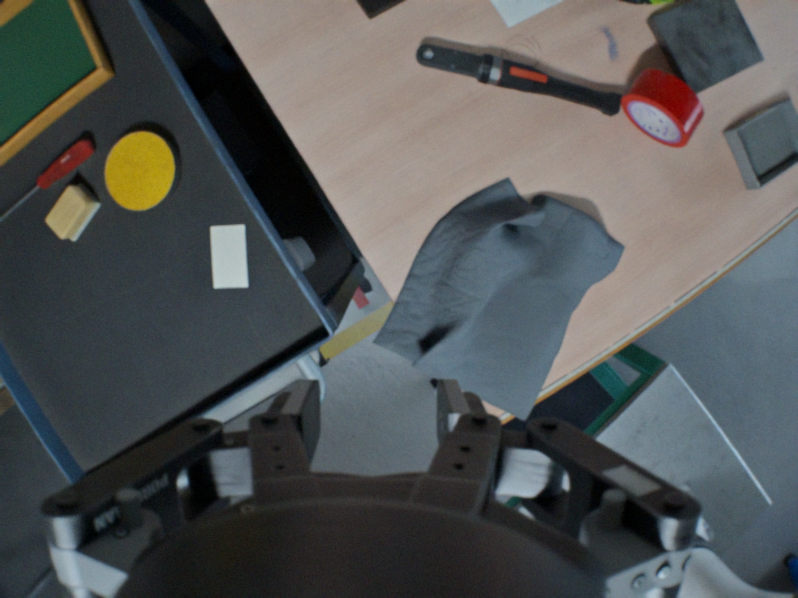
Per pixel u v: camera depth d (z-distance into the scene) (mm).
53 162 556
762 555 1584
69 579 84
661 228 638
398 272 640
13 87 534
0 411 1190
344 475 112
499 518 92
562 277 605
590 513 103
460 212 618
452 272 594
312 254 1260
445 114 614
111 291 580
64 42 529
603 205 633
